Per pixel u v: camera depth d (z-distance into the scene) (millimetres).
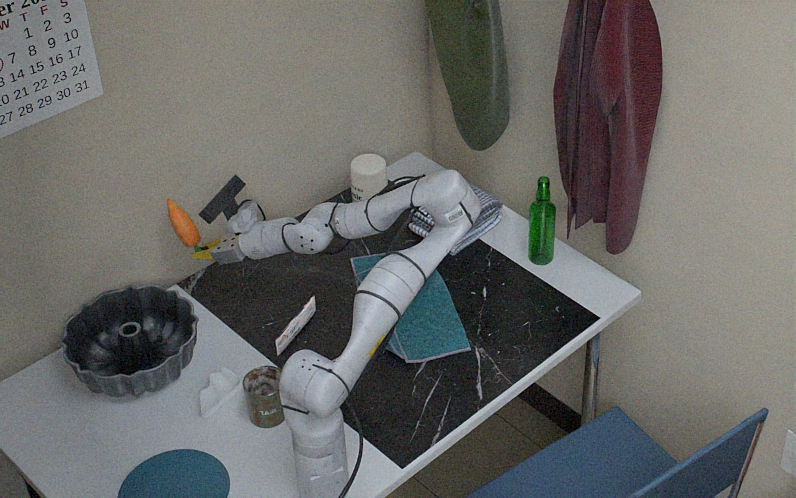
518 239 2947
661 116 2663
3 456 2390
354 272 2812
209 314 2694
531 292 2798
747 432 2429
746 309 2739
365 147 3099
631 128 2544
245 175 2828
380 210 2389
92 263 2601
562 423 3433
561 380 3352
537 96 2915
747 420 2413
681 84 2583
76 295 2605
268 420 2434
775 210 2554
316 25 2796
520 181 3100
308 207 3034
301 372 2132
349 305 2734
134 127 2534
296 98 2846
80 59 2365
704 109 2569
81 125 2434
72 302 2605
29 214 2431
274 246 2518
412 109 3174
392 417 2486
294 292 2757
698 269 2790
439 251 2310
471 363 2614
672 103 2624
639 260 2916
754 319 2735
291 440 2431
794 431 2802
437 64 3128
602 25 2407
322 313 2710
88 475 2339
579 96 2633
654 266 2889
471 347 2651
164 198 2675
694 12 2475
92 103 2432
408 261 2260
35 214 2441
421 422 2479
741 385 2858
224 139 2733
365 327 2184
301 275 2802
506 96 2930
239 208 2552
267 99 2779
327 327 2676
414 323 2688
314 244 2458
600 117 2549
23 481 2714
